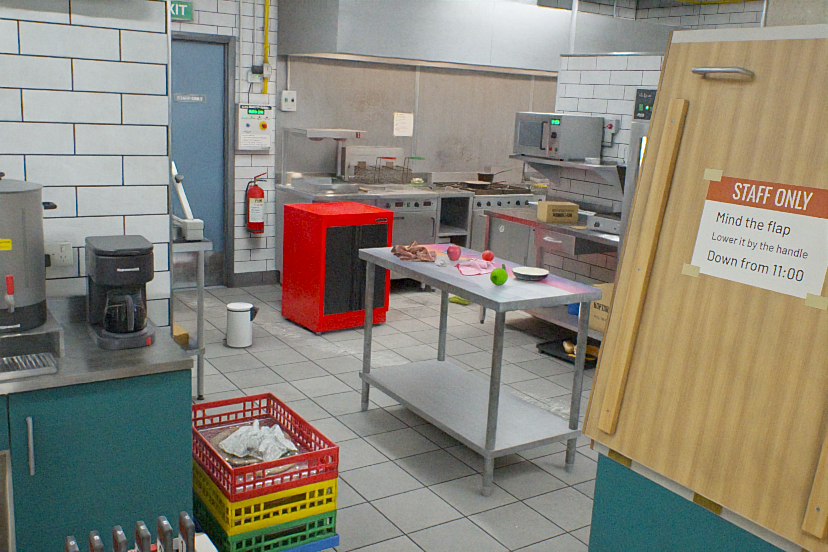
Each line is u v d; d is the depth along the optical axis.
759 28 1.678
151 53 2.735
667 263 1.818
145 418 2.425
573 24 6.235
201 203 6.859
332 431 4.193
